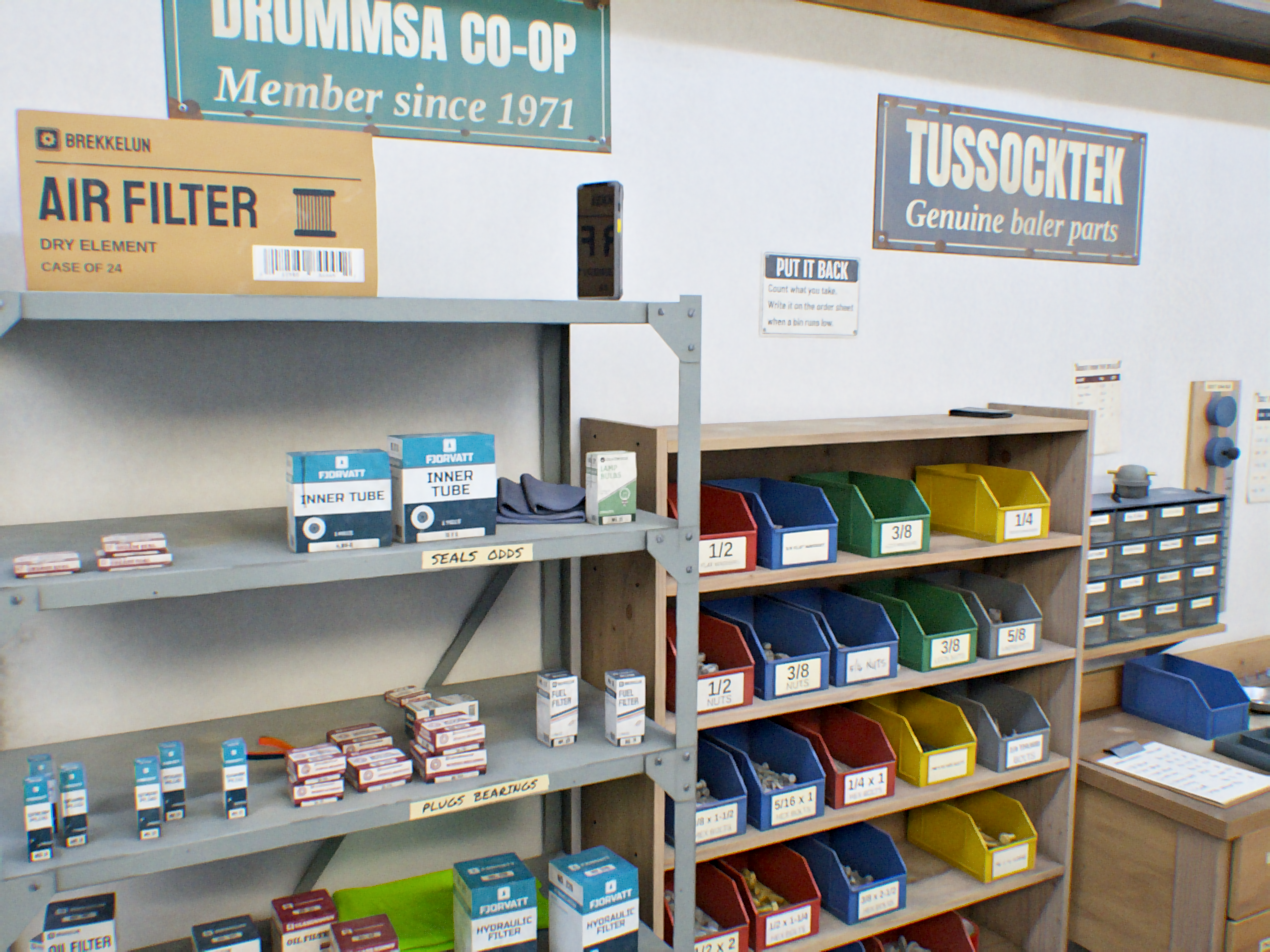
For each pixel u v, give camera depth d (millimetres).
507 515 1652
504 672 2036
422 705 1715
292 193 1402
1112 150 2627
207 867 1823
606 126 2012
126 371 1688
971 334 2484
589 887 1666
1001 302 2516
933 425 2151
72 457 1666
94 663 1710
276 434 1802
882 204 2324
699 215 2126
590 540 1572
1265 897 2232
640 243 2073
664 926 2010
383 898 1907
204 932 1626
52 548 1449
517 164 1945
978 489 2265
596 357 2056
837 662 2084
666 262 2103
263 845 1401
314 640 1866
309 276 1422
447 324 1916
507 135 1927
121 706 1735
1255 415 2994
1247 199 2885
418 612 1947
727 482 2188
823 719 2363
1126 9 2365
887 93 2304
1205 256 2831
